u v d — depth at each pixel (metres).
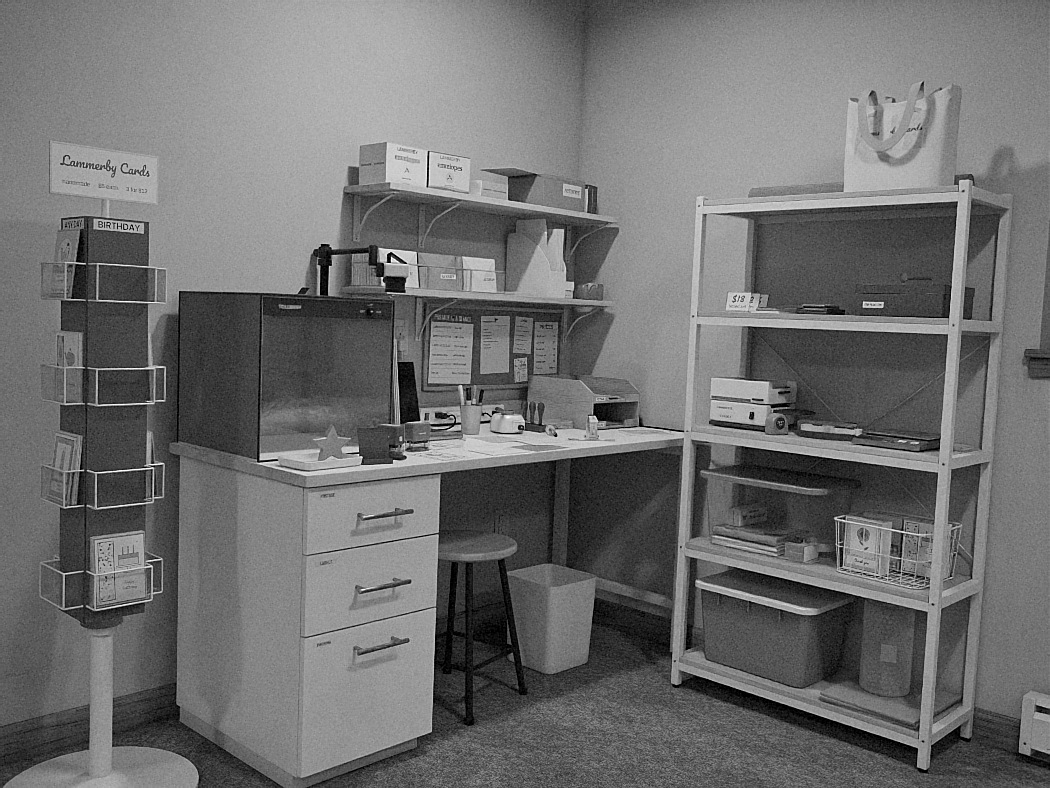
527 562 3.748
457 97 3.314
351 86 3.010
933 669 2.563
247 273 2.811
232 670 2.503
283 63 2.838
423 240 3.238
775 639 2.909
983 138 2.761
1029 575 2.708
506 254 3.537
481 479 3.539
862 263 3.011
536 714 2.870
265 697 2.399
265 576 2.385
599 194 3.707
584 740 2.706
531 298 3.321
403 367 3.137
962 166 2.801
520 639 3.258
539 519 3.777
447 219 3.326
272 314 2.383
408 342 3.249
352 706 2.396
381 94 3.091
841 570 2.808
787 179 3.175
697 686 3.143
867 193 2.650
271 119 2.825
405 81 3.154
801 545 2.883
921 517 2.858
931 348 2.875
